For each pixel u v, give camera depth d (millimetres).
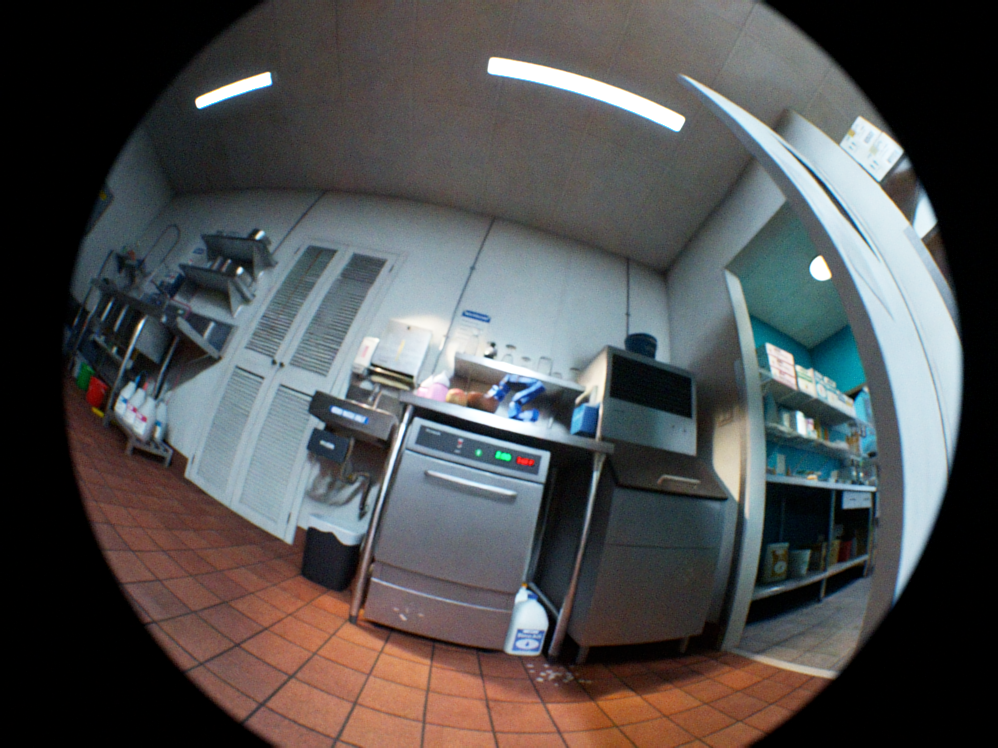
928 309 321
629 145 1627
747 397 1287
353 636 662
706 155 1484
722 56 820
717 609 931
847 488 1317
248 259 1877
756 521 1030
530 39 1087
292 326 1776
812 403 2023
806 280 1981
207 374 1524
